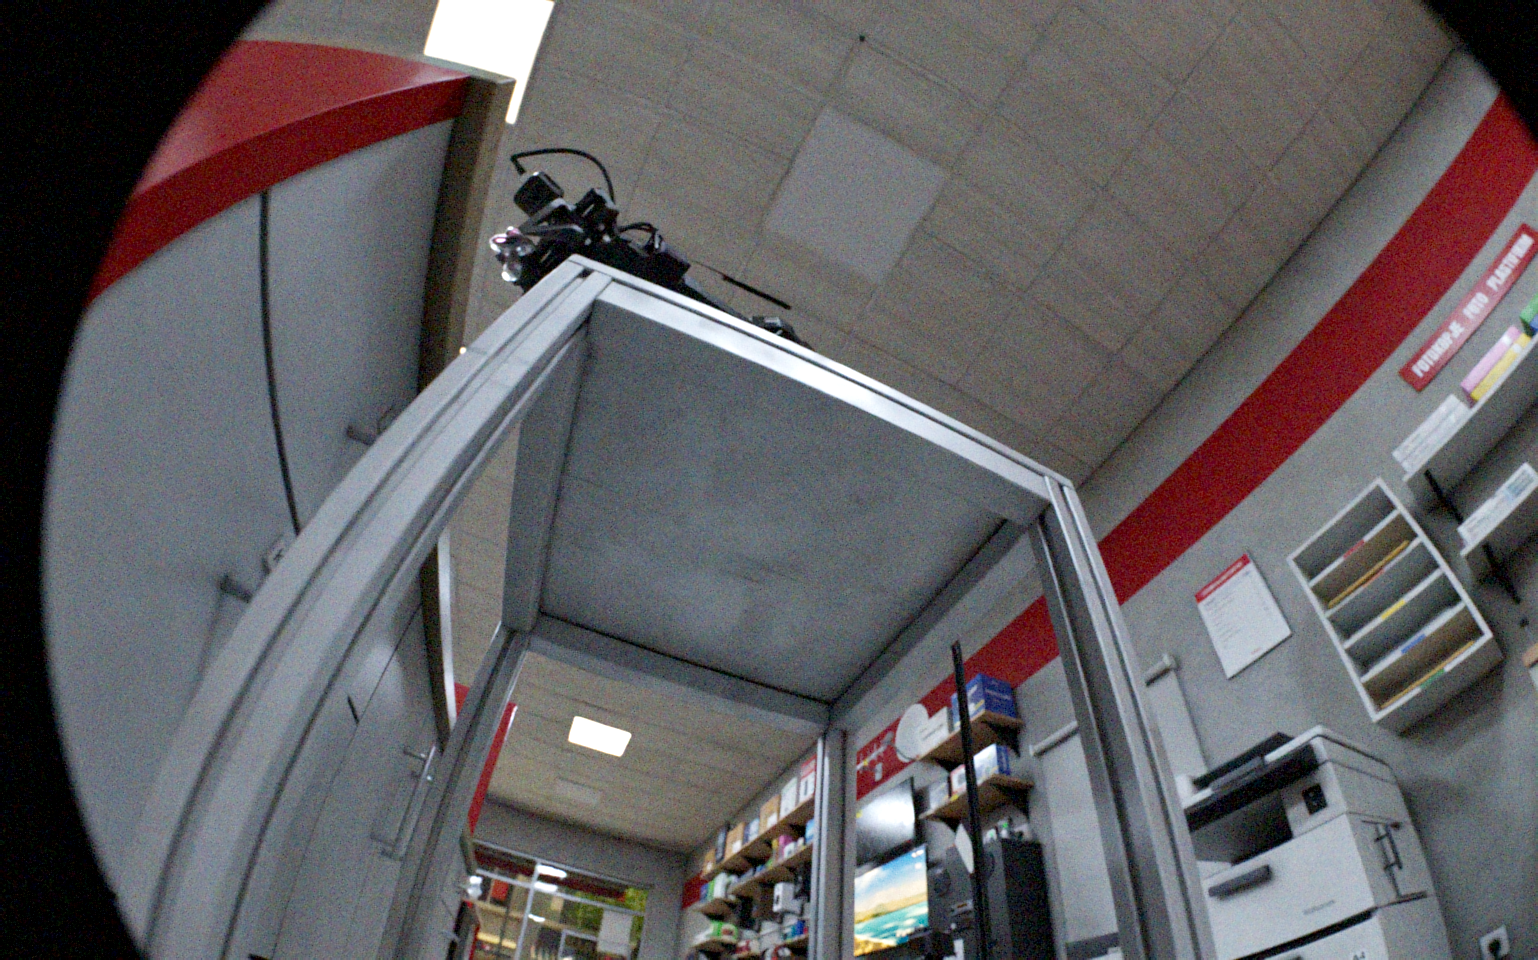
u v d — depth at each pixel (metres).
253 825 0.123
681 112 2.018
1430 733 1.282
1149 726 0.363
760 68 1.900
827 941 0.594
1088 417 3.046
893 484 0.545
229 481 0.210
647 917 7.574
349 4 1.360
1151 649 2.501
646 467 0.533
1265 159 1.978
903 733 3.985
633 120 2.025
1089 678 0.405
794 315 2.694
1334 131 1.798
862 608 0.669
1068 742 2.747
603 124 2.025
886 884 3.483
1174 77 1.801
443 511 0.249
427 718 0.762
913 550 0.604
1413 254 1.631
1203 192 2.143
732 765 6.043
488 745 0.577
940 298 2.619
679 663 0.741
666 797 6.782
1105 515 3.091
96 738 0.122
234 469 0.212
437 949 1.241
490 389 0.277
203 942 0.087
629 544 0.604
